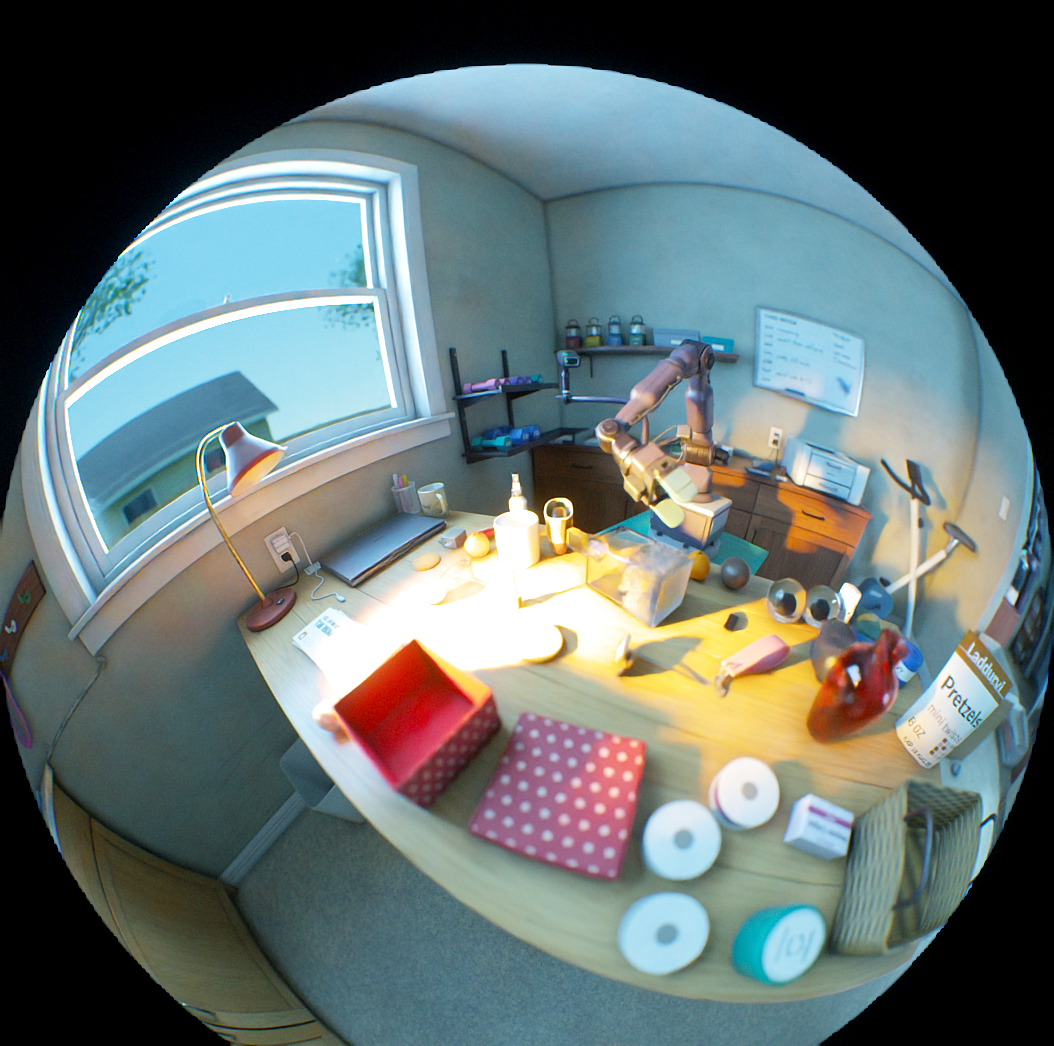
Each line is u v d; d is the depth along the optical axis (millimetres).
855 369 631
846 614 350
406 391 904
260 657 462
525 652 427
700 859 182
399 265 586
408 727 346
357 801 270
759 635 406
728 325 933
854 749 220
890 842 78
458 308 841
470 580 596
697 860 182
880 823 107
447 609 531
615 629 456
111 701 237
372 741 330
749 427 1210
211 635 516
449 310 814
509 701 374
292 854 663
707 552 774
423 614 526
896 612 1055
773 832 191
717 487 1165
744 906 143
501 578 592
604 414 1632
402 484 872
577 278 1130
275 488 586
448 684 387
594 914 175
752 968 74
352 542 762
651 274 942
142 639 335
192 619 462
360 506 851
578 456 1459
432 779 257
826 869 131
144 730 322
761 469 1082
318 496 715
